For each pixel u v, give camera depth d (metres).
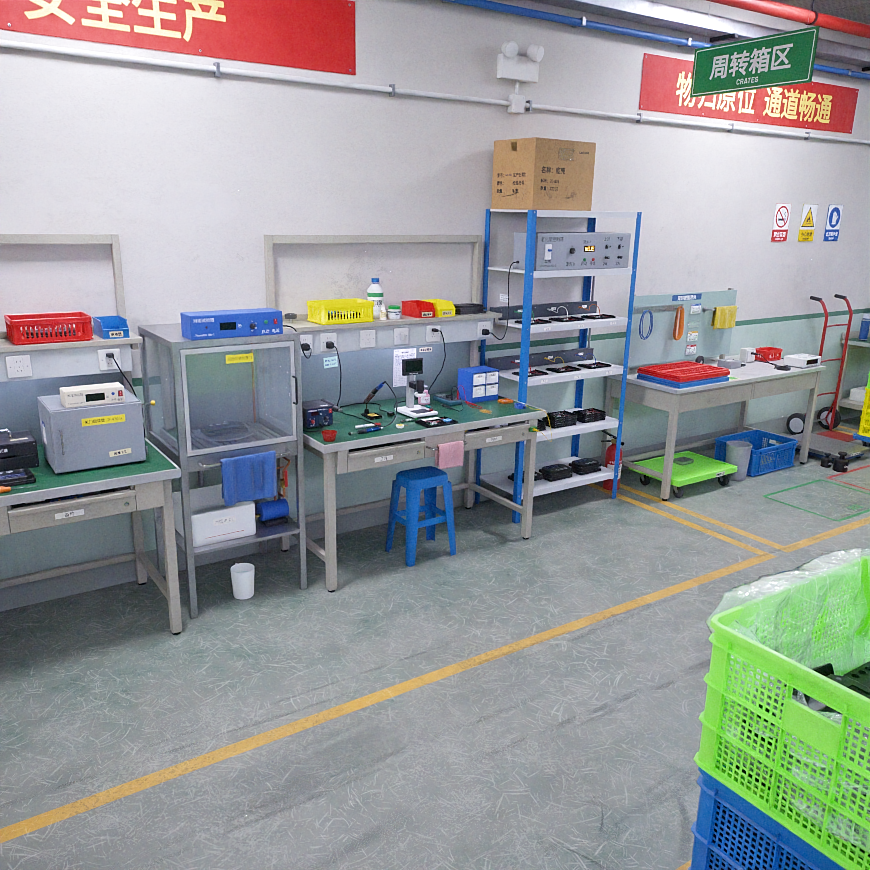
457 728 2.832
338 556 4.201
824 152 6.142
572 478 4.948
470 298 4.608
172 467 3.213
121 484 3.084
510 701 2.993
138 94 3.384
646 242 5.303
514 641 3.408
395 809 2.447
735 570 4.135
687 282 5.629
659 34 4.828
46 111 3.215
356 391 4.313
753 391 5.343
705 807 1.943
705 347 5.649
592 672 3.193
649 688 3.095
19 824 2.368
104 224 3.431
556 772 2.622
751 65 4.044
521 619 3.593
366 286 4.210
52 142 3.252
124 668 3.158
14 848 2.282
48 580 3.662
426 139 4.198
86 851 2.274
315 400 3.946
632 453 5.747
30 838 2.317
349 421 3.958
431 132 4.205
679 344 5.483
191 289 3.703
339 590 3.829
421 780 2.572
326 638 3.402
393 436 3.742
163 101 3.445
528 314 4.354
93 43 3.249
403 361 4.049
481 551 4.298
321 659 3.244
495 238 4.604
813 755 1.663
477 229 4.518
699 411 6.065
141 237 3.527
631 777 2.608
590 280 5.058
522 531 4.465
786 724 1.695
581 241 4.457
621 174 5.030
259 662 3.215
